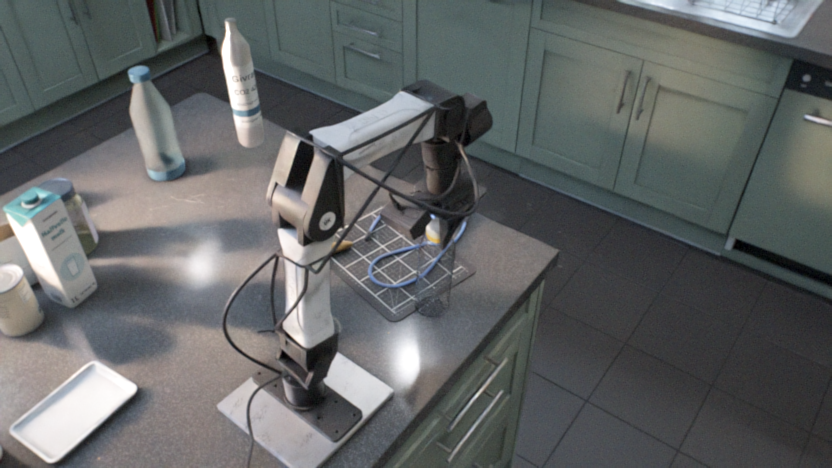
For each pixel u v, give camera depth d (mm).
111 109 3630
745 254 2715
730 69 2305
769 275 2694
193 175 1656
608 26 2479
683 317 2535
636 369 2363
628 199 2894
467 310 1329
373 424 1144
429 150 1071
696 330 2489
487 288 1372
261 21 3583
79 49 3390
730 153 2461
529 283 1382
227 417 1156
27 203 1210
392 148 978
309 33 3428
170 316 1323
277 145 1747
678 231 2832
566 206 3012
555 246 2823
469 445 1583
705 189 2594
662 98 2503
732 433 2177
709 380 2327
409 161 3268
